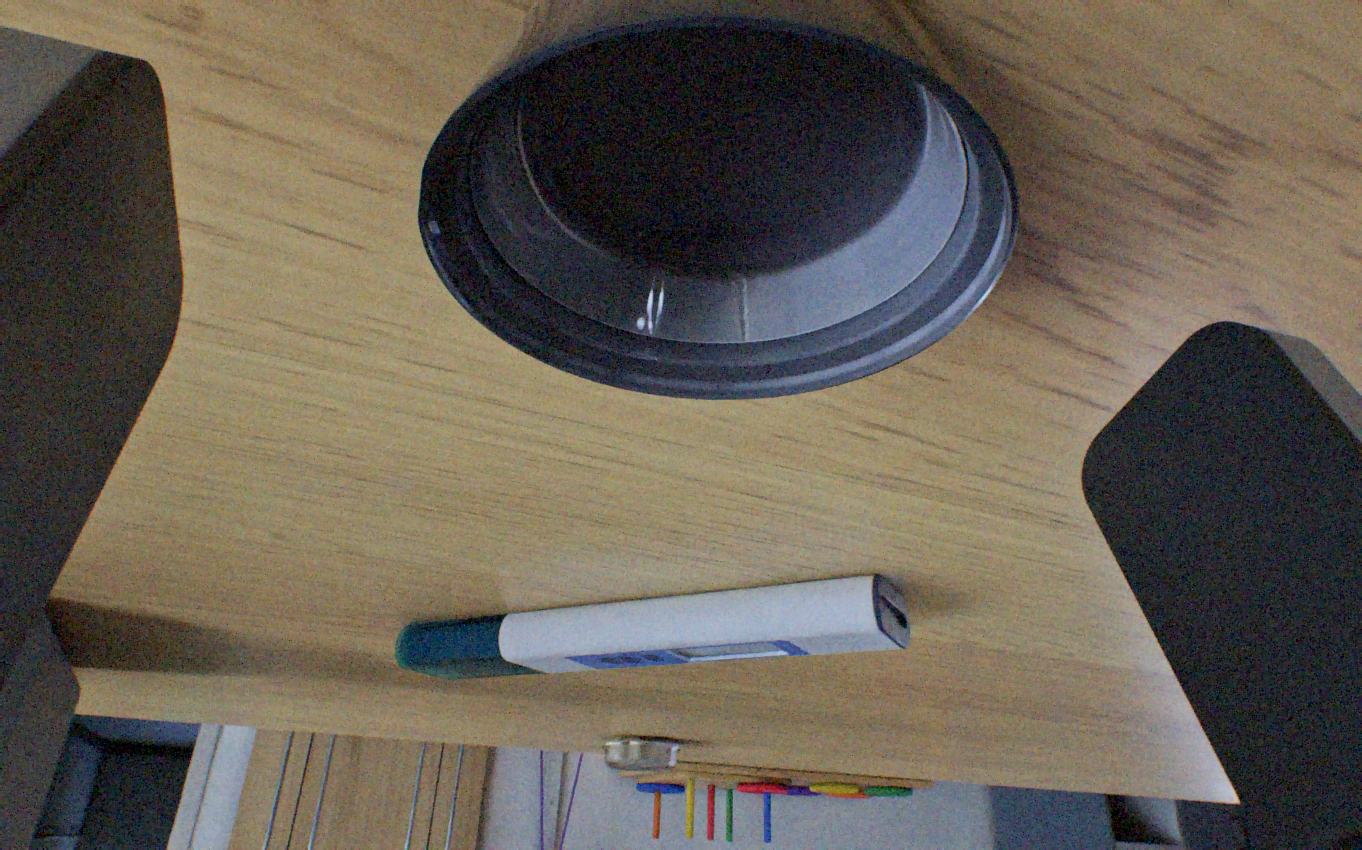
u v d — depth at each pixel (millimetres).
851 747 539
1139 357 118
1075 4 70
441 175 69
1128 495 78
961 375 124
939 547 191
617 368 95
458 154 68
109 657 346
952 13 71
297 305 113
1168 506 73
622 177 84
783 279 95
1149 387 77
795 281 95
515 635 248
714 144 80
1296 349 68
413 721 495
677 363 96
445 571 221
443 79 79
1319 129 81
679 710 423
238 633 297
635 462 155
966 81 77
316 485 171
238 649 322
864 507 171
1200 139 82
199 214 97
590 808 2586
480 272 81
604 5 56
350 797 2311
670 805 2686
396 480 167
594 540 195
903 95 74
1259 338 68
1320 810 58
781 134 78
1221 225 93
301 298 112
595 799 2602
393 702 430
